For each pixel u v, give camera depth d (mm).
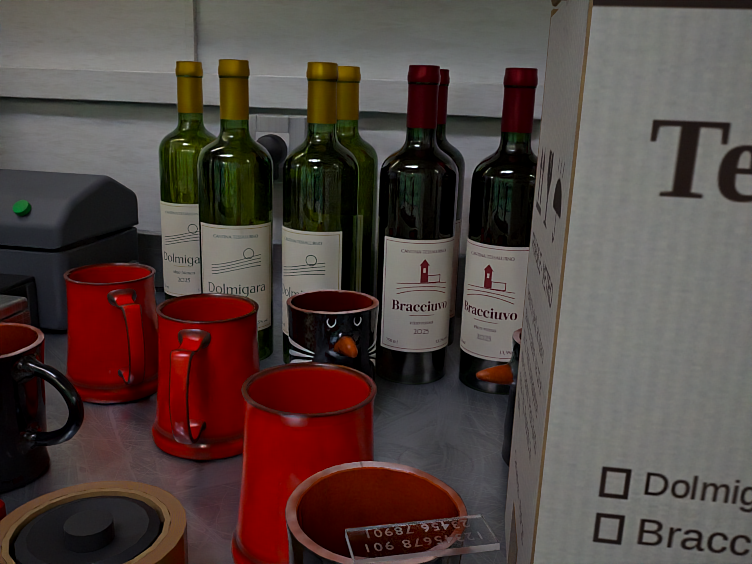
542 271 350
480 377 533
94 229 835
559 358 284
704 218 263
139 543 367
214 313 603
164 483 519
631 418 286
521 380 429
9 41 990
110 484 420
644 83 254
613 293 275
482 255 665
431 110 662
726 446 284
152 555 358
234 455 557
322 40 909
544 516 303
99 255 849
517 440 427
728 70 249
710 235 264
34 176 854
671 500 293
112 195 866
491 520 488
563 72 319
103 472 530
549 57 395
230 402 550
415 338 693
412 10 879
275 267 955
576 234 271
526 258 656
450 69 888
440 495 337
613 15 250
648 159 261
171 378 502
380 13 887
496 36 868
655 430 286
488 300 670
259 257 723
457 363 768
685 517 294
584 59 256
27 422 501
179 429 511
